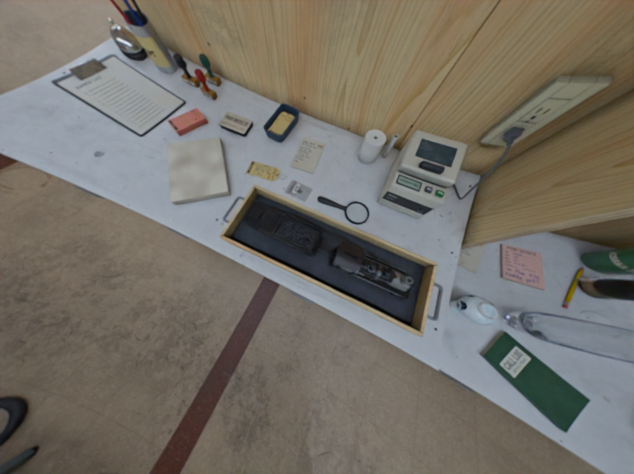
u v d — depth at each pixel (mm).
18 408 1135
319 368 1187
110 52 731
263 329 1254
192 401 1134
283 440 1084
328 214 549
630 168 339
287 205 528
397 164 514
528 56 398
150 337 1236
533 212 407
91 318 1276
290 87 626
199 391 1147
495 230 457
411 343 440
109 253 1412
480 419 1146
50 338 1246
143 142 620
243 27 559
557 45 385
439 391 1172
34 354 1224
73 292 1327
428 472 1073
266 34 541
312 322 1273
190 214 541
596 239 678
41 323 1273
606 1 353
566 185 388
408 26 414
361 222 528
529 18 371
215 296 1319
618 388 568
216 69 717
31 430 1128
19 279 1355
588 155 391
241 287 1342
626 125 378
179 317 1273
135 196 556
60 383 1178
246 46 594
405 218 550
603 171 360
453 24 394
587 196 355
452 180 447
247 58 621
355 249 397
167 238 1457
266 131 610
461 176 601
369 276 414
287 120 640
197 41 669
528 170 470
